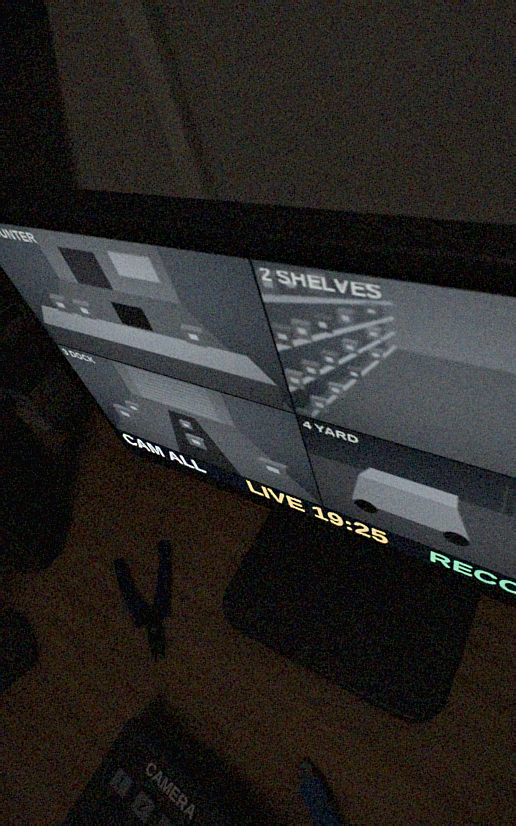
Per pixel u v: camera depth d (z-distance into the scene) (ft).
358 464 1.082
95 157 1.946
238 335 0.954
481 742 1.401
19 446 1.994
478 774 1.361
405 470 1.011
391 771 1.408
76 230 0.966
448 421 0.841
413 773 1.394
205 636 1.748
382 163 1.325
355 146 1.332
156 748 1.458
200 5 1.290
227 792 1.466
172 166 1.754
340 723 1.504
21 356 2.432
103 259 0.989
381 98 1.209
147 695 1.676
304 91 1.302
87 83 1.695
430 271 0.653
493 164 1.177
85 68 1.653
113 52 1.545
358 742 1.466
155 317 1.051
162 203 0.863
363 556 1.741
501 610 1.586
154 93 1.500
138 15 1.344
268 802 1.430
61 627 1.890
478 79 1.073
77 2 1.488
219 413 1.226
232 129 1.507
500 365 0.704
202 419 1.296
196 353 1.075
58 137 1.982
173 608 1.835
